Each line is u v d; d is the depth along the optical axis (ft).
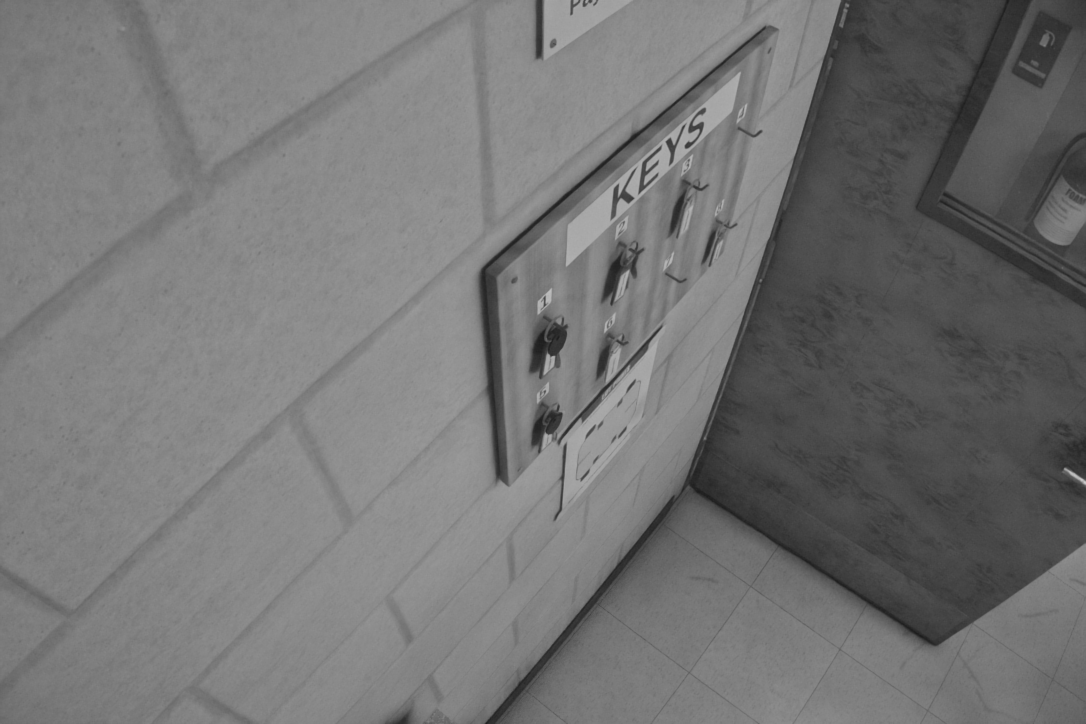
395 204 1.664
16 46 0.832
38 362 1.123
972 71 3.261
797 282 4.968
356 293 1.729
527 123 1.900
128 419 1.357
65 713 1.627
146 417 1.394
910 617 6.726
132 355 1.287
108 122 1.010
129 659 1.741
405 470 2.449
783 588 7.156
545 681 6.725
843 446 5.773
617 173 2.328
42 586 1.371
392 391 2.100
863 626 6.932
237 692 2.310
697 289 4.005
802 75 3.488
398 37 1.384
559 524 4.381
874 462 5.657
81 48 0.910
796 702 6.577
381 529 2.522
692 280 3.617
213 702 2.234
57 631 1.487
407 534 2.719
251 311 1.482
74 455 1.286
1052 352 3.975
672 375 4.603
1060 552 4.914
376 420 2.115
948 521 5.528
